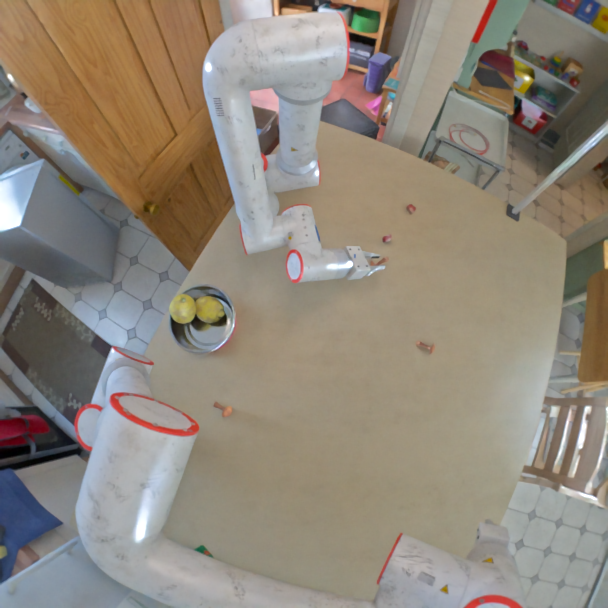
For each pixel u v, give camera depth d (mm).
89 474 238
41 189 1129
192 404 759
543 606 1173
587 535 1301
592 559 1239
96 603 563
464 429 736
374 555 642
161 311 1776
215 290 789
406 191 948
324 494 695
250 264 871
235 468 713
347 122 1682
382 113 2050
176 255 1458
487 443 722
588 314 1368
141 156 919
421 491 691
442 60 713
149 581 221
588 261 1559
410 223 912
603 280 1312
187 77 895
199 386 773
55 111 531
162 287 1820
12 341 1701
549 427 1016
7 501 728
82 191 2071
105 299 1799
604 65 1419
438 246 890
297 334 814
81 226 1487
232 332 795
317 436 739
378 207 927
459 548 636
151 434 252
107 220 1773
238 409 758
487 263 876
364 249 884
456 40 629
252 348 803
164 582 224
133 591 686
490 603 190
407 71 811
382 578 263
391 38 2282
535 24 1491
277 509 683
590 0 1102
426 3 567
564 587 1200
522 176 2119
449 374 780
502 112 1214
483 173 2106
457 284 855
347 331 816
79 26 452
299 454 726
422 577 243
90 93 598
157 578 225
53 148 1422
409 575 250
